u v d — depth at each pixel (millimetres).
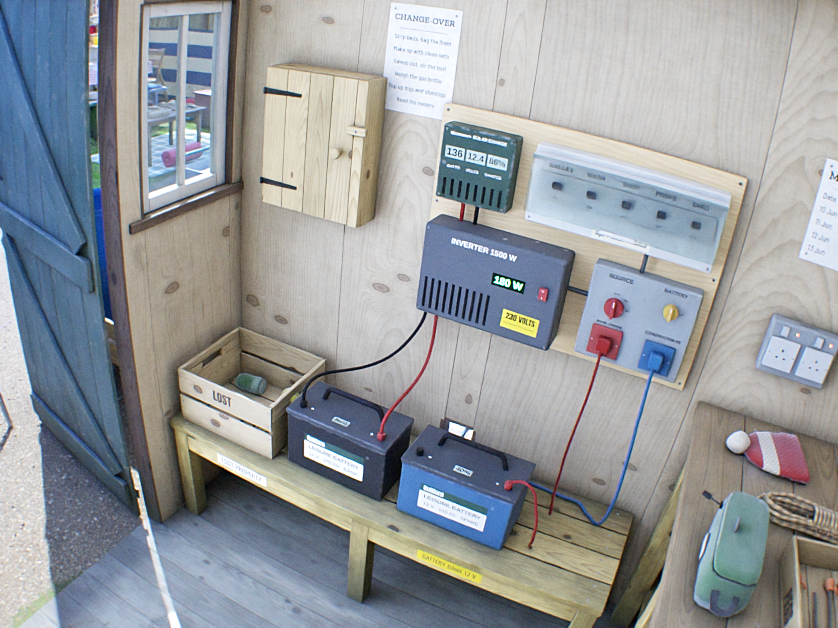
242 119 2001
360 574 1932
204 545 2122
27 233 1909
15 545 1918
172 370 2040
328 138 1767
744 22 1281
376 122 1758
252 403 1898
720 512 1172
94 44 7976
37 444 2408
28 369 2392
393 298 2002
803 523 1197
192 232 1950
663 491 1829
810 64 1243
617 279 1595
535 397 1909
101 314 1783
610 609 2046
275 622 1881
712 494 1332
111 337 2459
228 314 2250
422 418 2128
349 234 1986
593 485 1932
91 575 1892
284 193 1902
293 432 1908
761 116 1347
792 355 1465
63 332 2007
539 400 1907
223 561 2073
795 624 921
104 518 2141
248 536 2197
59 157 1659
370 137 1753
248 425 1950
